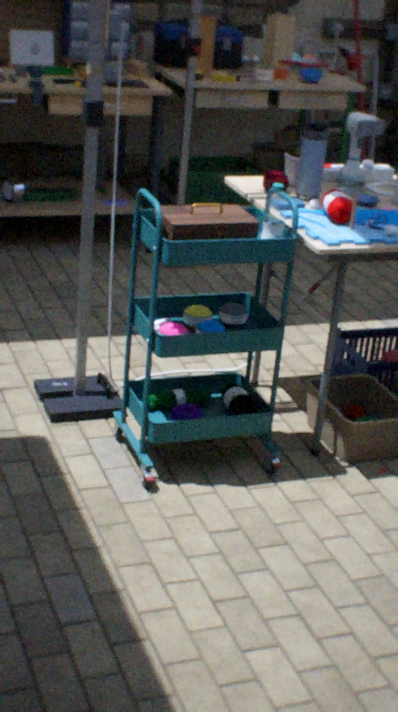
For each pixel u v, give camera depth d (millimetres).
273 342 3254
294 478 3422
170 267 5089
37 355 4083
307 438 3674
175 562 2955
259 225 3375
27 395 3779
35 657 2564
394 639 2737
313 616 2794
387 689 2565
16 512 3117
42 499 3182
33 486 3242
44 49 5131
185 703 2462
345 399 3806
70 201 5259
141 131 5770
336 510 3271
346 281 5140
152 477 3253
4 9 5124
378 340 4196
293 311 4726
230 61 5429
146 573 2898
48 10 5195
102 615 2721
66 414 3615
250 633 2709
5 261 4975
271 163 6109
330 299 4902
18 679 2485
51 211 5090
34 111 5527
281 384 4043
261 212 3355
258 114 5960
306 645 2685
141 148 5810
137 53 5184
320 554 3052
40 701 2434
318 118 6097
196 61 5192
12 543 2968
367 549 3097
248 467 3460
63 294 4669
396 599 2891
